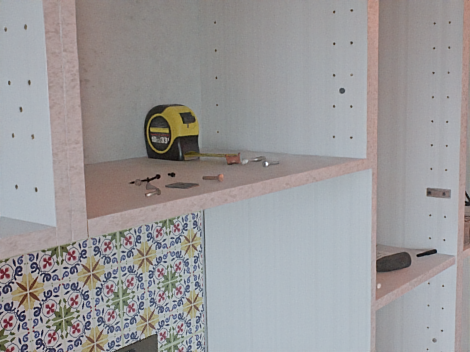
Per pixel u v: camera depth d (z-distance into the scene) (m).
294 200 1.211
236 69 1.232
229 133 1.262
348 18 1.078
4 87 0.655
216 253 1.345
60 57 0.620
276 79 1.180
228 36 1.234
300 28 1.136
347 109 1.100
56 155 0.625
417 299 1.502
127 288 1.210
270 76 1.187
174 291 1.306
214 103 1.275
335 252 1.171
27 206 0.656
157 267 1.265
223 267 1.339
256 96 1.211
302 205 1.201
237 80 1.234
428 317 1.491
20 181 0.658
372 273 1.136
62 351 1.109
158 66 1.203
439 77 1.406
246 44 1.211
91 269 1.143
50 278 1.080
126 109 1.152
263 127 1.210
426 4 1.404
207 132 1.295
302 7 1.128
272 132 1.199
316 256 1.196
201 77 1.287
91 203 0.746
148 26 1.177
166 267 1.284
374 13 1.073
